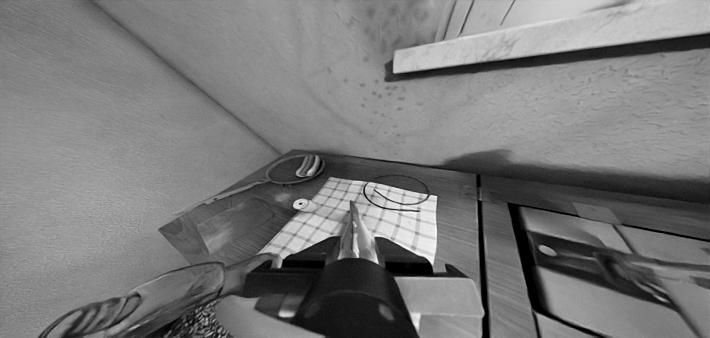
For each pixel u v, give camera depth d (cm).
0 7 21.3
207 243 24.3
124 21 27.5
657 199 19.7
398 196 26.6
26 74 24.2
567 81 15.1
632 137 17.7
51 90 26.2
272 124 46.9
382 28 16.1
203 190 52.5
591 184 26.5
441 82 19.1
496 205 22.3
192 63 32.2
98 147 32.2
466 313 7.7
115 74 30.5
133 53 31.2
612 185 25.2
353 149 44.4
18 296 31.2
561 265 15.3
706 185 20.0
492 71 16.4
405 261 9.9
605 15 10.0
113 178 35.4
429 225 21.3
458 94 19.8
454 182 27.4
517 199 22.6
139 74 32.8
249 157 62.0
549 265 15.4
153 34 28.1
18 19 22.4
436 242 19.3
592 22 10.4
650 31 10.0
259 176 39.2
